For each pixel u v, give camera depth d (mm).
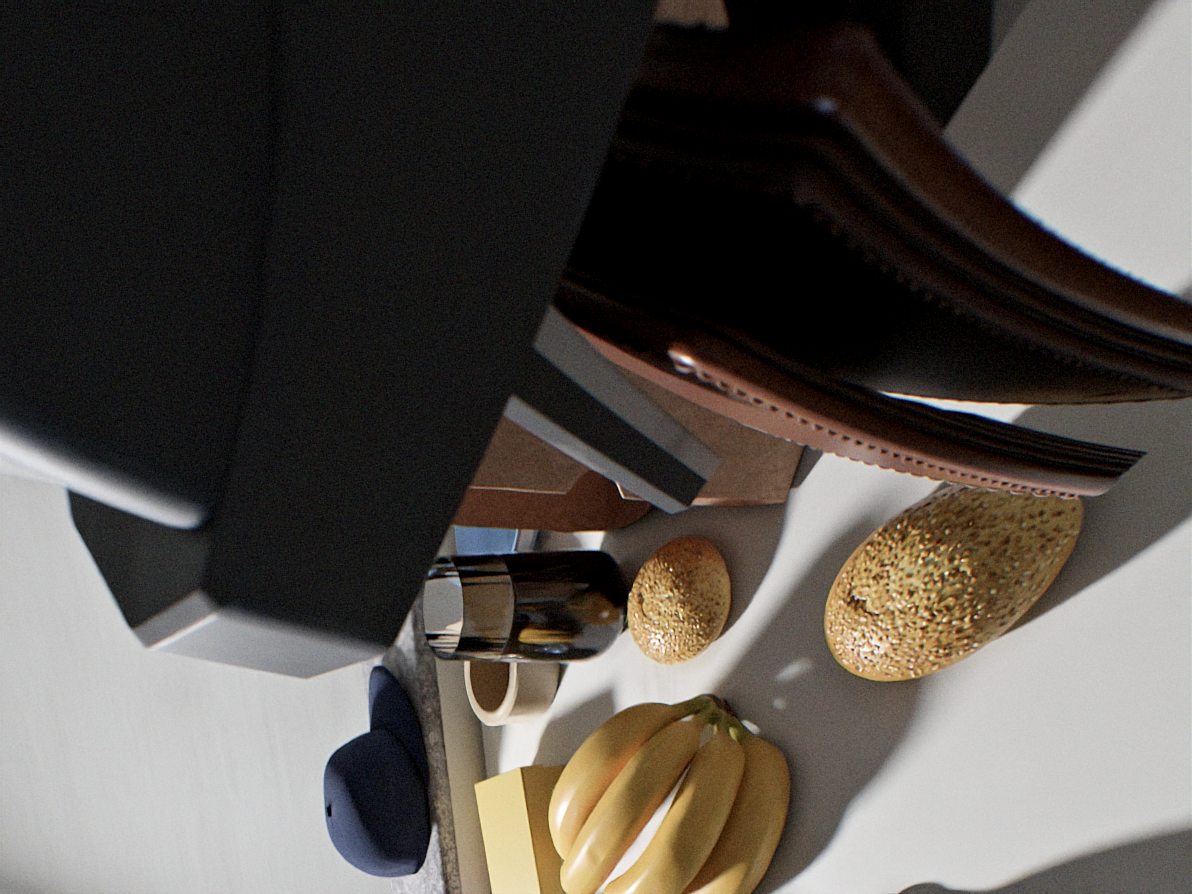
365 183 54
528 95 56
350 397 61
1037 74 330
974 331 115
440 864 746
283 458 61
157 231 52
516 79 56
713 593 417
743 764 405
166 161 51
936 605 307
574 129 59
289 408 59
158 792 1635
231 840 1716
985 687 327
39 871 1548
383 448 65
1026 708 318
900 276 98
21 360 53
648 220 113
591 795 456
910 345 130
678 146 89
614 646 527
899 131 84
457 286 60
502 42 54
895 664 329
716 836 408
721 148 86
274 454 61
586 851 457
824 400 99
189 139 51
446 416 66
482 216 58
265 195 53
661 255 128
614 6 57
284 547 67
